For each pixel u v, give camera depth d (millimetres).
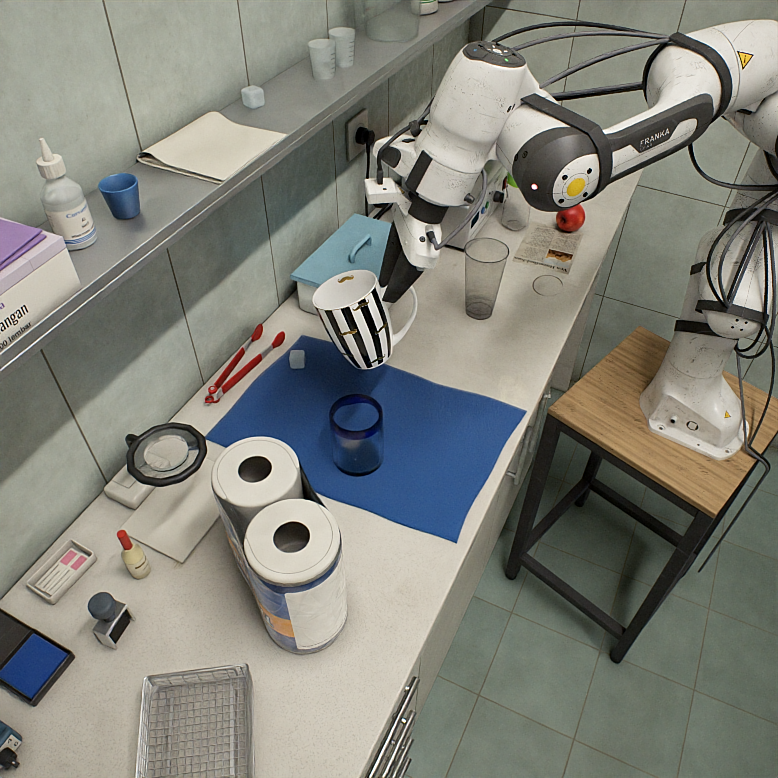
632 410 1389
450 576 934
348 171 1434
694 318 1223
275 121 962
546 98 775
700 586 1879
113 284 695
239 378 1189
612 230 1557
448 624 1414
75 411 925
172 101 898
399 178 1697
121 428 1029
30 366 827
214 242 1090
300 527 831
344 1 1197
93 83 772
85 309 671
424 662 1260
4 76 668
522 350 1262
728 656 1736
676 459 1299
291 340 1277
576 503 2064
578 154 717
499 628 1793
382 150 796
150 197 811
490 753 1572
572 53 1717
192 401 1165
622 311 2166
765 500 2086
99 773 751
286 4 1049
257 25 1003
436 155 773
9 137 698
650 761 1557
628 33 803
